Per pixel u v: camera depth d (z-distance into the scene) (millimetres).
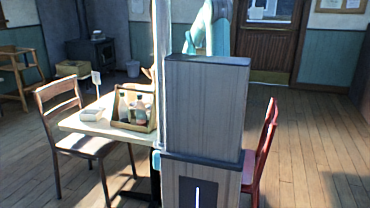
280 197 1989
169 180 841
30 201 1922
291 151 2579
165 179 845
